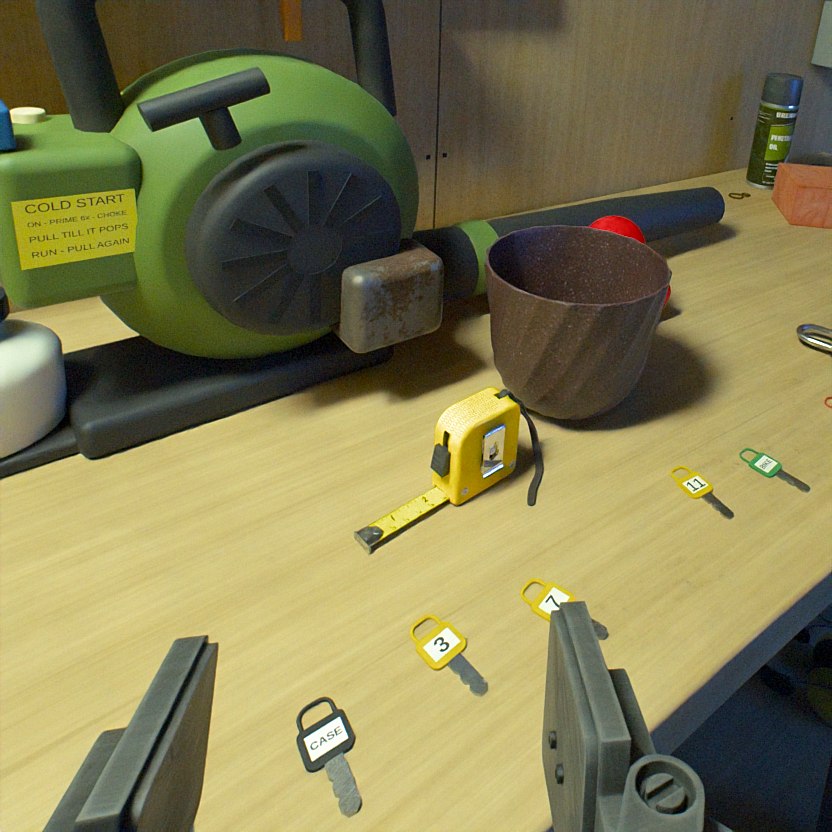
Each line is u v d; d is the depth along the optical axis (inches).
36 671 16.49
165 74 22.18
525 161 42.29
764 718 47.33
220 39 30.11
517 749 15.66
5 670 16.50
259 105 21.67
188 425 23.29
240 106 21.44
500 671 17.06
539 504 21.68
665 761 5.05
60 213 19.49
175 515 20.31
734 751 45.37
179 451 22.47
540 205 44.14
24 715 15.72
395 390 25.97
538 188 43.60
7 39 26.17
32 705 15.89
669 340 31.03
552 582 19.30
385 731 15.75
